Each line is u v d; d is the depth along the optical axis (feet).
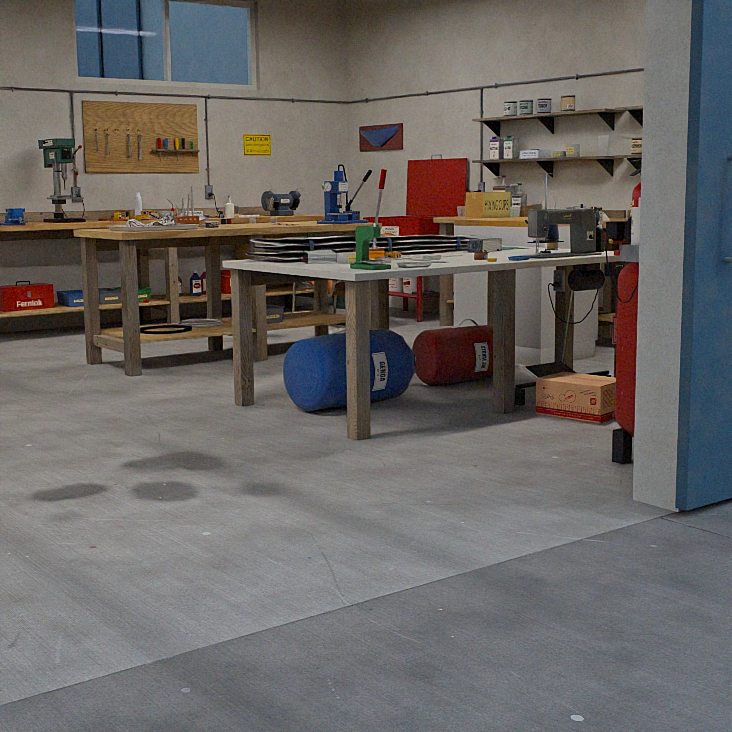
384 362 19.316
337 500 13.798
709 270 12.561
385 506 13.517
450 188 32.261
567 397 18.354
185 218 25.391
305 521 12.953
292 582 10.970
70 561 11.665
